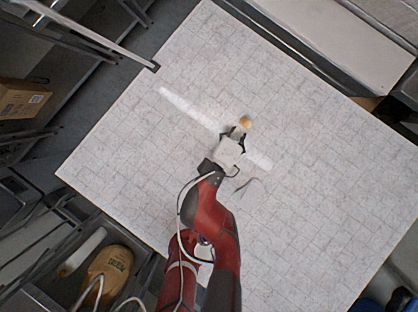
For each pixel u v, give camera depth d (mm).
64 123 1361
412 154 501
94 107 1367
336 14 498
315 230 492
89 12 1216
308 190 497
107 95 1371
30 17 745
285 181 498
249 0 511
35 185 806
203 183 319
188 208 284
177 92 509
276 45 644
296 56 620
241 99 508
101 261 967
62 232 1131
